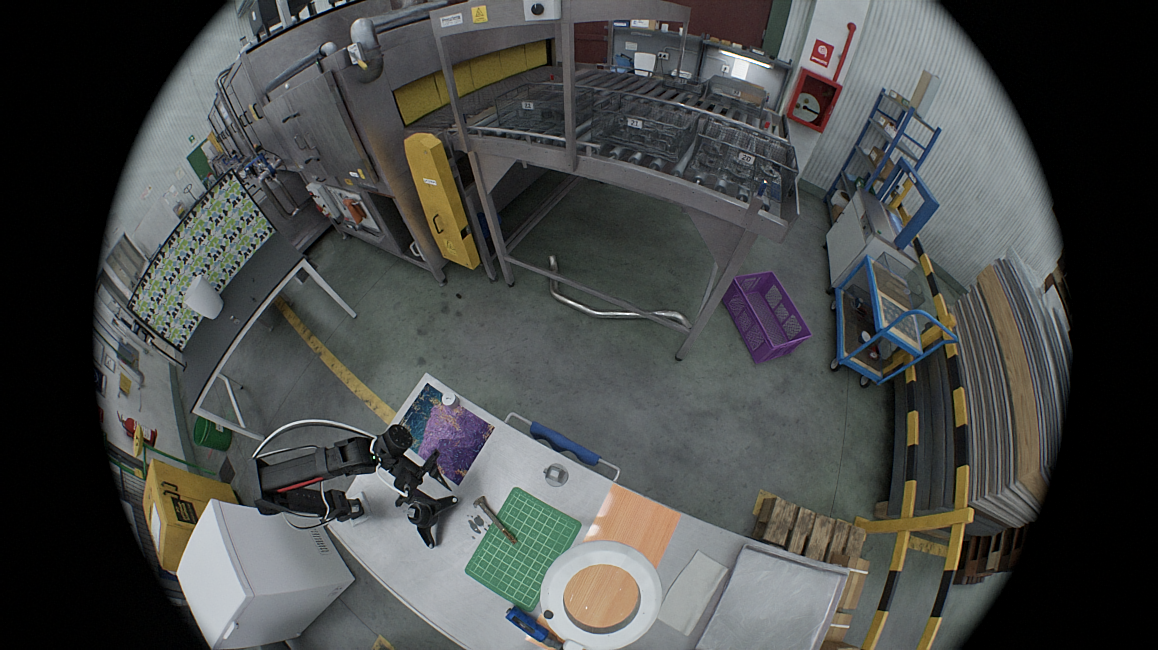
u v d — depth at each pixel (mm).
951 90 889
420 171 1339
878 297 1462
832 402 1742
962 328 1037
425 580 617
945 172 1629
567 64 738
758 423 1701
